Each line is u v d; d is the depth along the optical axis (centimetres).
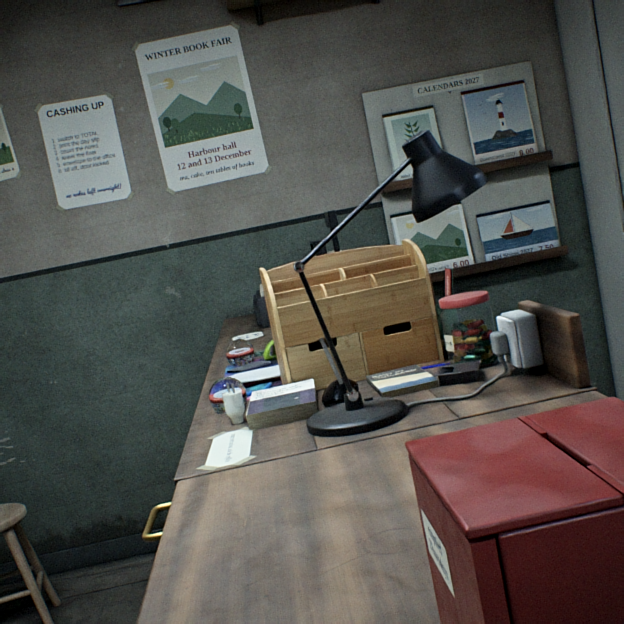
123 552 354.1
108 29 330.9
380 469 112.2
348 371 169.8
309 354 168.1
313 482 112.4
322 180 344.4
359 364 170.0
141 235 341.0
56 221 337.6
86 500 351.5
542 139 348.8
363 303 168.9
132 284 342.9
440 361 172.8
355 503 101.3
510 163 341.2
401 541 87.4
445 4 340.5
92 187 337.2
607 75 314.5
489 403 133.9
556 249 346.9
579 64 332.0
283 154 342.0
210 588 85.3
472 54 343.6
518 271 355.5
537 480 42.9
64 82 331.8
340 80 340.5
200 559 93.5
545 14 344.2
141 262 342.2
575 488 40.8
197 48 334.4
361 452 121.7
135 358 346.4
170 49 333.6
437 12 340.6
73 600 321.1
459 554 42.4
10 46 328.7
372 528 92.4
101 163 336.4
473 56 343.8
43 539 351.9
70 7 328.9
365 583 79.4
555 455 46.0
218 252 344.3
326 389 156.2
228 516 105.8
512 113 344.6
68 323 342.6
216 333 348.0
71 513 351.6
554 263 356.4
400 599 74.8
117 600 312.9
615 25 300.1
